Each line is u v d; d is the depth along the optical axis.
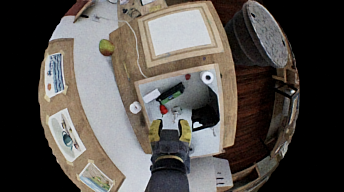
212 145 0.507
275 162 0.679
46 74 0.114
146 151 0.732
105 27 0.521
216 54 0.461
